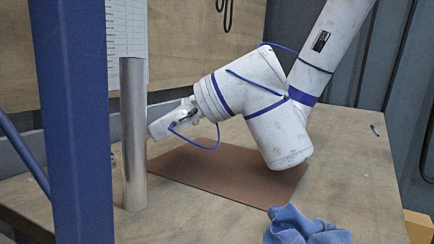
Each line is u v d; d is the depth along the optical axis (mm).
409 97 1650
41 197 486
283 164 529
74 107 218
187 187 558
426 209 1737
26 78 555
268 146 533
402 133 1707
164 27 883
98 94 235
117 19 714
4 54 515
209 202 510
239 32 1369
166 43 907
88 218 252
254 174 629
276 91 517
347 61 1762
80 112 223
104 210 267
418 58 1591
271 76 503
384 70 1679
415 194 1746
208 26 1110
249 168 658
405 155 1725
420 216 1677
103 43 230
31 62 557
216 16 1148
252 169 654
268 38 1830
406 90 1649
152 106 876
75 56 210
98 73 231
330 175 661
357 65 1730
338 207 525
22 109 559
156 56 877
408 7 1559
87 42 217
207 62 1158
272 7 1775
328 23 568
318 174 662
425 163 1574
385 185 630
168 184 564
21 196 485
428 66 1578
